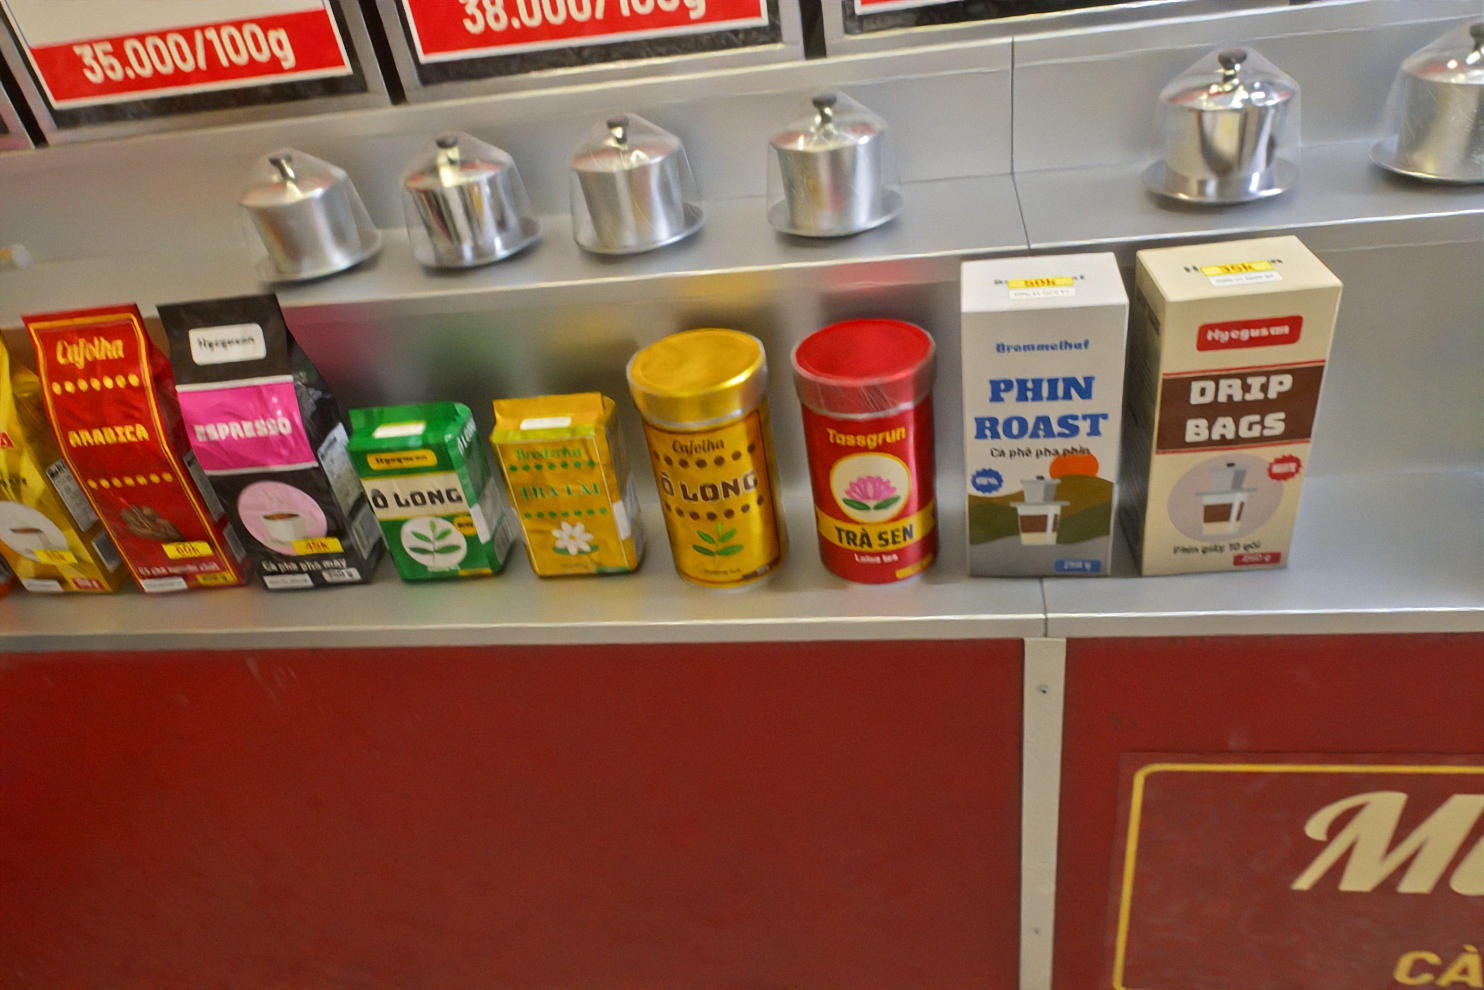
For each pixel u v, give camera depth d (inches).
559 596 27.32
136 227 33.14
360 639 27.61
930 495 25.12
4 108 31.43
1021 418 22.92
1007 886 30.34
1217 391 21.92
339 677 28.71
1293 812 27.04
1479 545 24.22
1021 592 25.02
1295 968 30.85
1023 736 26.56
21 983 41.96
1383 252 23.59
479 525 27.45
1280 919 29.62
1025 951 31.89
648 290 26.34
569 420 25.51
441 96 29.50
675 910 33.18
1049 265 22.94
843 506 24.73
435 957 36.72
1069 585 25.00
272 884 35.30
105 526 28.65
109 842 35.06
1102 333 21.49
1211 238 23.81
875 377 22.65
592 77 28.70
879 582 25.75
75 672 30.04
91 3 29.24
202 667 29.20
